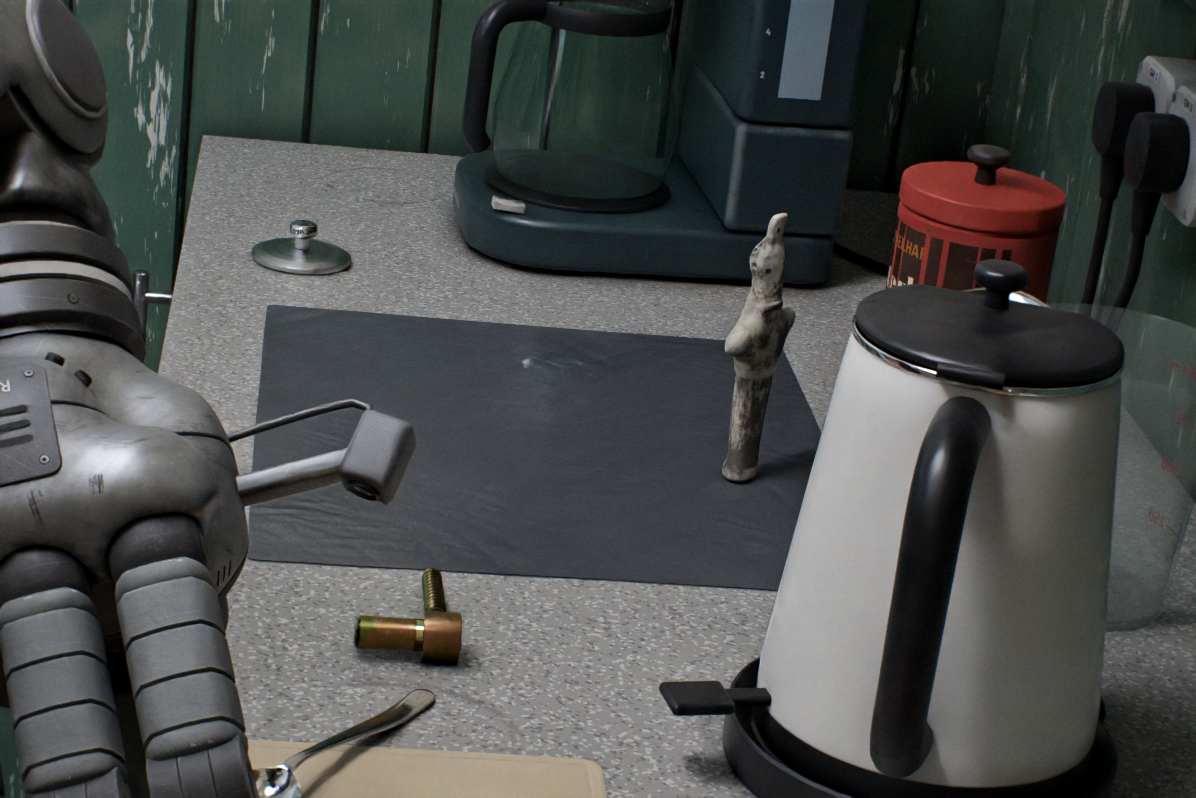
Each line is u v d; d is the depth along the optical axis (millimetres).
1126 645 1405
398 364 1675
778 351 1538
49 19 940
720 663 1331
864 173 2191
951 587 1086
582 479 1532
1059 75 1970
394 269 1852
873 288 1932
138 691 803
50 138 932
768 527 1497
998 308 1180
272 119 2133
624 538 1460
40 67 927
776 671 1209
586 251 1870
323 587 1362
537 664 1308
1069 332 1165
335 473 890
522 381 1671
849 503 1164
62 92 932
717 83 1922
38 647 806
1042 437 1131
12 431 824
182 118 2128
